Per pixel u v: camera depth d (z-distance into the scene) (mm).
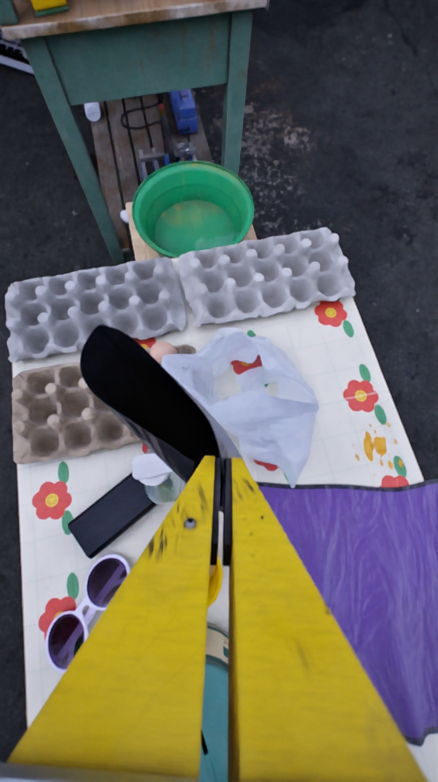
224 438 117
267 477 494
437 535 470
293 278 558
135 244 902
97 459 501
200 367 506
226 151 922
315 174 1574
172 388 209
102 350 161
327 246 566
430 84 1747
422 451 1201
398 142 1632
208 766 306
